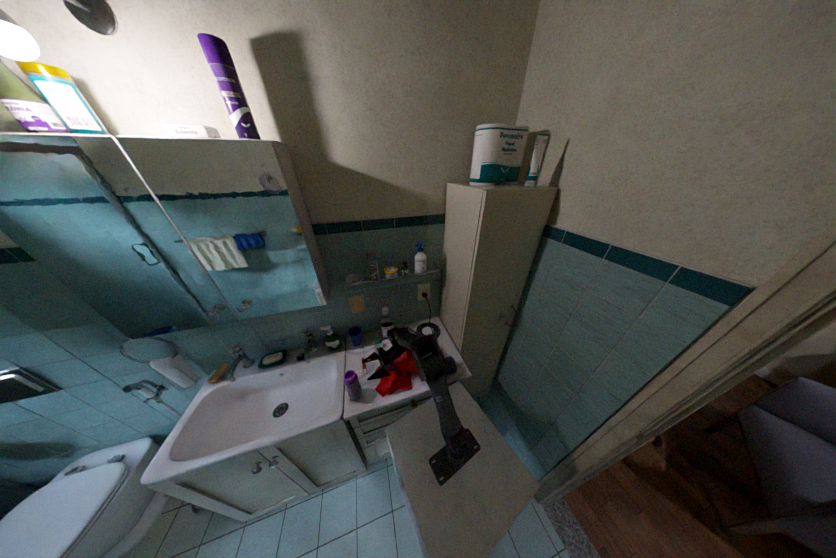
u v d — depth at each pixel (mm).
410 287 1135
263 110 612
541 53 712
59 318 706
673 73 440
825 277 320
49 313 690
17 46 323
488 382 1379
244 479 824
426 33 639
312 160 712
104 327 763
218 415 897
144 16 474
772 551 982
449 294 1085
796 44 319
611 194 582
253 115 611
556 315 815
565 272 747
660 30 447
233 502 890
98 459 996
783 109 336
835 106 300
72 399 861
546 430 974
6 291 629
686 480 1203
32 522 791
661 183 483
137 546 1000
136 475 971
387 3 582
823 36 300
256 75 573
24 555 724
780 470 949
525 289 958
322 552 983
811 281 331
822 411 1007
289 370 1007
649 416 570
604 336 653
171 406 1037
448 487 613
